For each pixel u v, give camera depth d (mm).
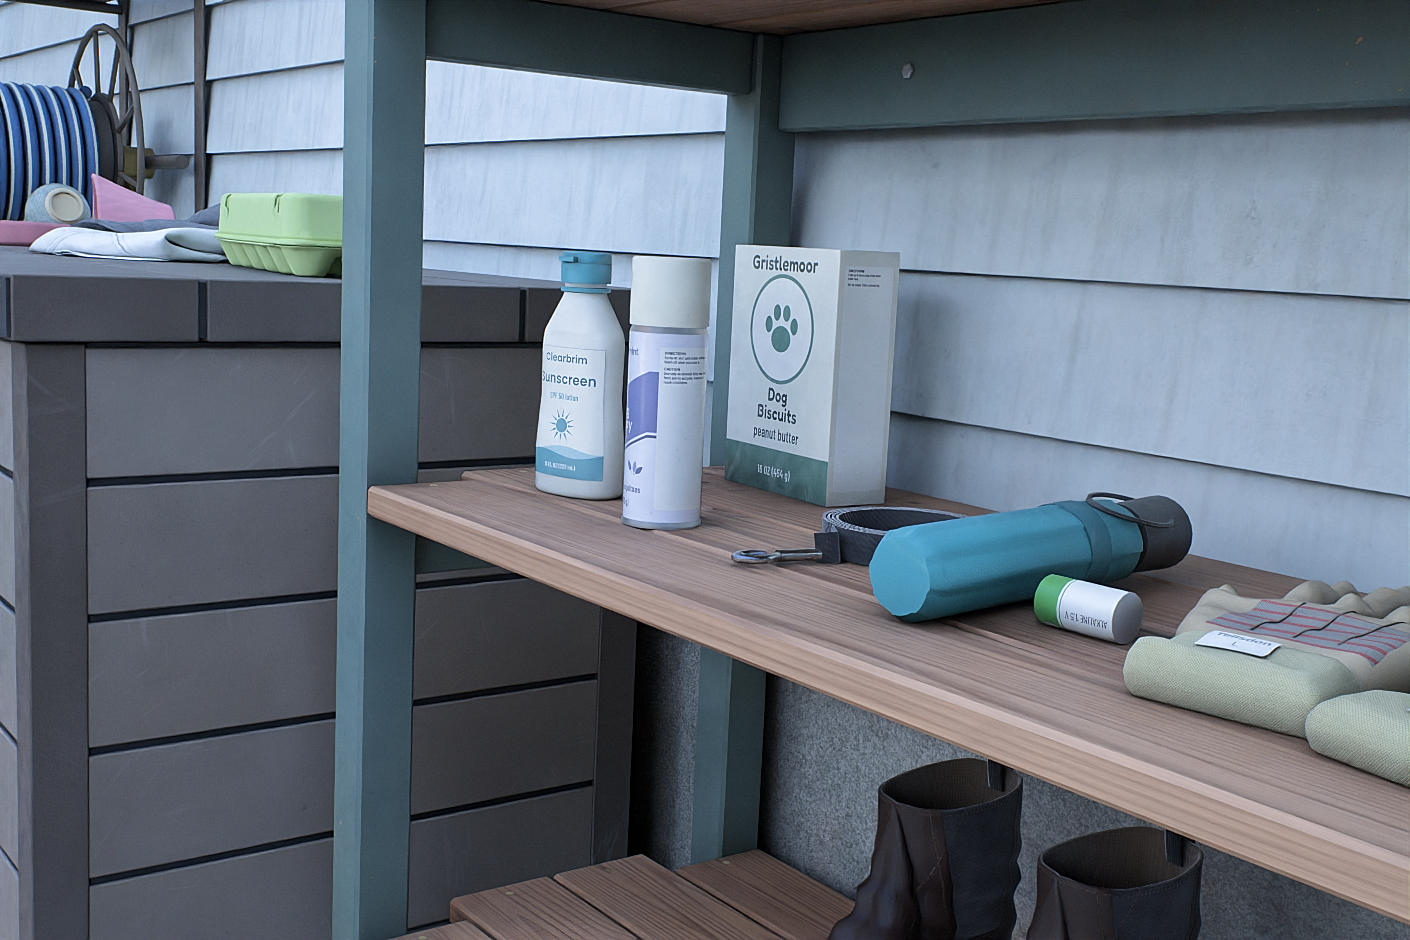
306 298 1249
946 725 676
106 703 1209
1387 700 608
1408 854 516
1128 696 685
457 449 1356
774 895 1316
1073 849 973
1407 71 877
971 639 772
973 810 1024
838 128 1258
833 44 1255
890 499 1192
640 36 1235
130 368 1184
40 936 1204
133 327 1173
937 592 779
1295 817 545
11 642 1216
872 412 1152
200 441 1223
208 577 1242
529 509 1075
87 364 1165
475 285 1337
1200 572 968
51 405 1153
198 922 1279
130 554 1204
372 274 1122
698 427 1027
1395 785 584
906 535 788
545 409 1139
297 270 1338
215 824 1275
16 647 1200
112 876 1234
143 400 1193
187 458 1219
